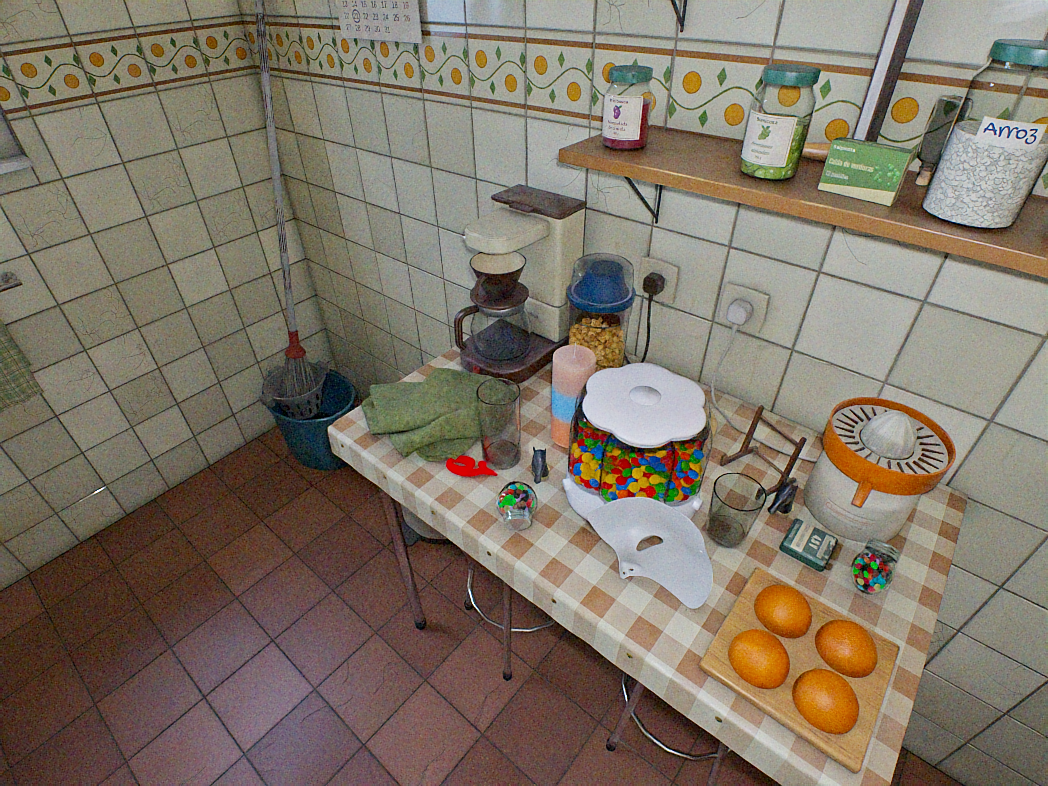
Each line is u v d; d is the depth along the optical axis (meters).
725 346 1.043
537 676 1.408
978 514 0.883
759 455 0.948
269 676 1.418
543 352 1.144
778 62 0.758
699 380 1.124
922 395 0.854
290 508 1.856
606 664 1.428
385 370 2.013
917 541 0.810
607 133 0.810
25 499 1.579
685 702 0.673
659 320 1.113
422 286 1.596
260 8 1.385
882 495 0.747
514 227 0.988
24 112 1.253
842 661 0.646
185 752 1.278
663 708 1.339
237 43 1.542
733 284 0.965
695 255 0.990
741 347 1.022
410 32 1.142
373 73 1.293
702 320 1.048
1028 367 0.742
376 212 1.563
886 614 0.722
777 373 1.000
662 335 1.127
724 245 0.947
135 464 1.799
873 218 0.605
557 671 1.417
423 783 1.226
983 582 0.932
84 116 1.344
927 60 0.655
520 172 1.156
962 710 1.090
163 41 1.407
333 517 1.823
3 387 1.378
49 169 1.332
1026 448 0.789
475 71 1.101
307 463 1.986
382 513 1.832
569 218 1.015
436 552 1.709
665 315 1.097
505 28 1.011
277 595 1.602
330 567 1.673
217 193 1.667
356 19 1.223
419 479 0.932
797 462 0.941
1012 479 0.822
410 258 1.566
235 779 1.234
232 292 1.828
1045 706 0.964
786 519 0.849
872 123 0.630
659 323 1.117
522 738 1.295
